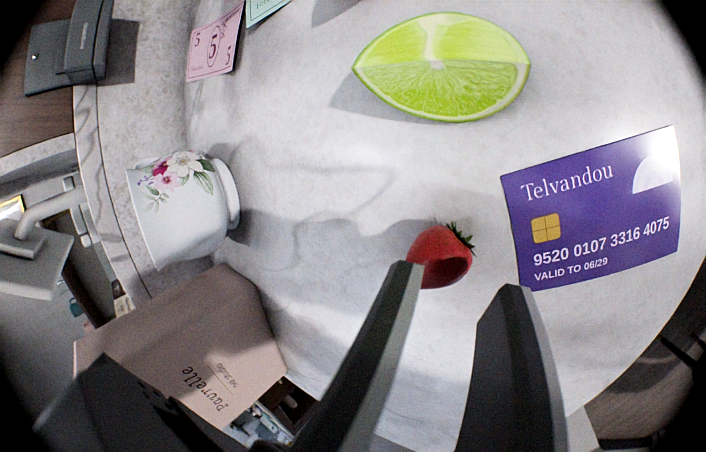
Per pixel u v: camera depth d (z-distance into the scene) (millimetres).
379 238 105
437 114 65
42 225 307
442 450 154
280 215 143
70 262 510
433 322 104
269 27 95
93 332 100
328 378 207
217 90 143
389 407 165
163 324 140
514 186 64
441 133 73
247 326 205
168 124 187
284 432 1928
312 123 103
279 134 119
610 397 403
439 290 96
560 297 62
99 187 132
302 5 79
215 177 143
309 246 137
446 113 63
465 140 69
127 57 110
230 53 115
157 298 169
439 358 110
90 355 78
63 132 78
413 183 87
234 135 146
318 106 98
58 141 76
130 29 95
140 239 187
